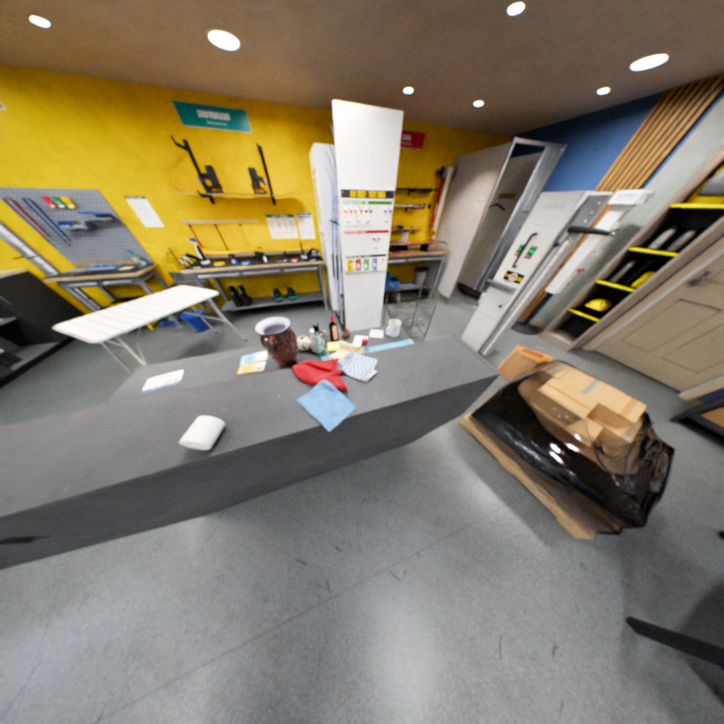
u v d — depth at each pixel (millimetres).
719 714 693
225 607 863
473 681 735
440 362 618
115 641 793
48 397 1759
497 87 1593
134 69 1438
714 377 1712
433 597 891
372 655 775
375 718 681
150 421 442
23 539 396
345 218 1407
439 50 1217
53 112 1586
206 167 2013
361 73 1445
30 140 1639
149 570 946
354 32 1097
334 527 1079
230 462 430
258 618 841
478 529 1079
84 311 2600
